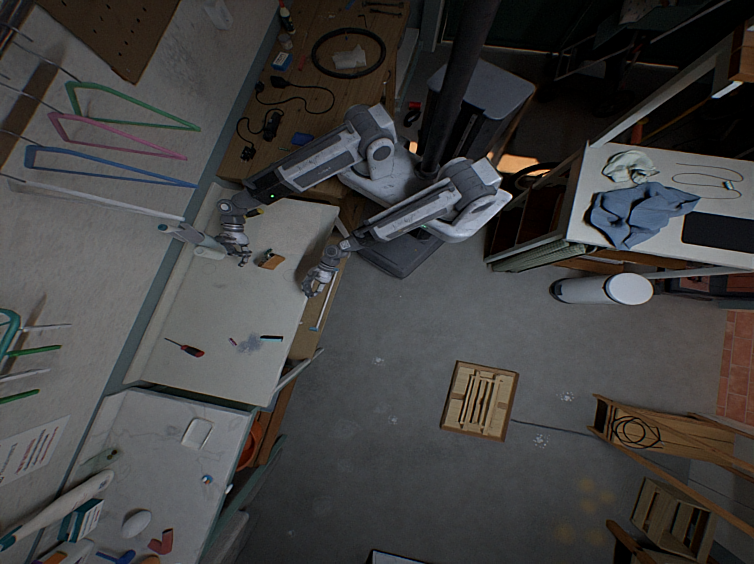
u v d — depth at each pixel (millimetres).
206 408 843
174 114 751
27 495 682
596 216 900
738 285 1476
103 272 696
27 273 552
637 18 1353
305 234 955
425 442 1597
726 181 928
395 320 1726
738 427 1378
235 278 942
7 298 534
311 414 1650
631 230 882
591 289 1402
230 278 943
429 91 534
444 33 1997
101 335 741
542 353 1655
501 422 1579
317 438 1626
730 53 571
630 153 910
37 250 556
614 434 1396
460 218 601
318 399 1664
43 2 451
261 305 922
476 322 1703
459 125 552
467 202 527
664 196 859
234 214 679
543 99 1914
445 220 679
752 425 1542
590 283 1421
